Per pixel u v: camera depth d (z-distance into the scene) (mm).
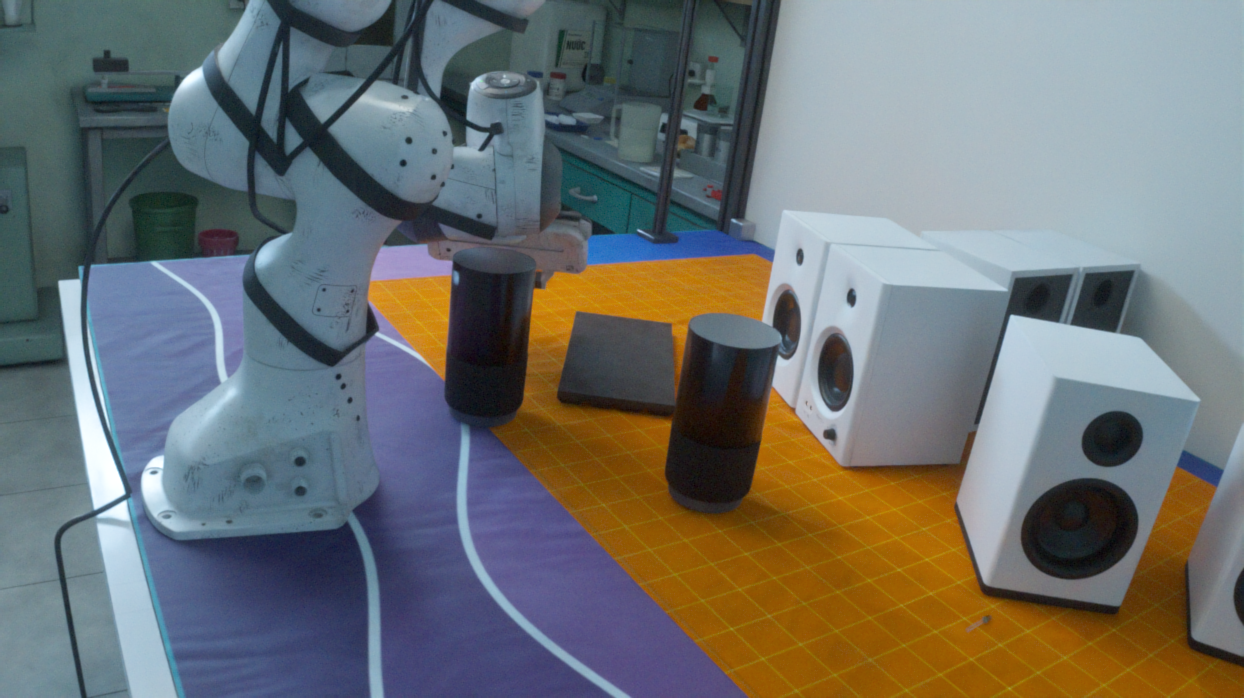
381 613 746
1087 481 811
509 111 982
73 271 3283
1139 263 1252
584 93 3301
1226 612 790
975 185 1493
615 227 2634
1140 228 1265
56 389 2734
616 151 2688
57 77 3019
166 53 3182
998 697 735
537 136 995
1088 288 1213
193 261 1436
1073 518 845
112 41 3071
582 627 764
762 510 969
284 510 842
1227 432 1185
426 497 913
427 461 977
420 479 942
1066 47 1328
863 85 1668
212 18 3220
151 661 658
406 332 1282
